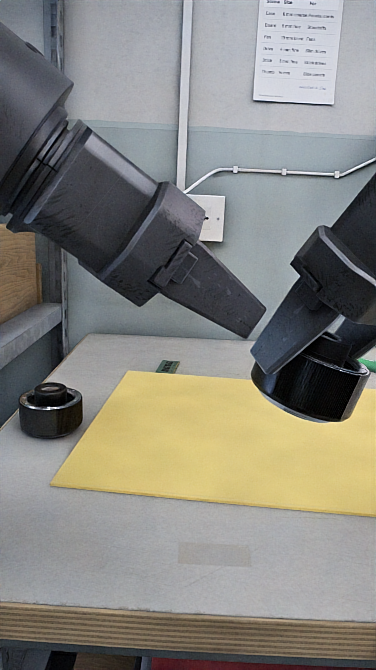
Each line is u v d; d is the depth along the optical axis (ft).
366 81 2.820
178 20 2.761
